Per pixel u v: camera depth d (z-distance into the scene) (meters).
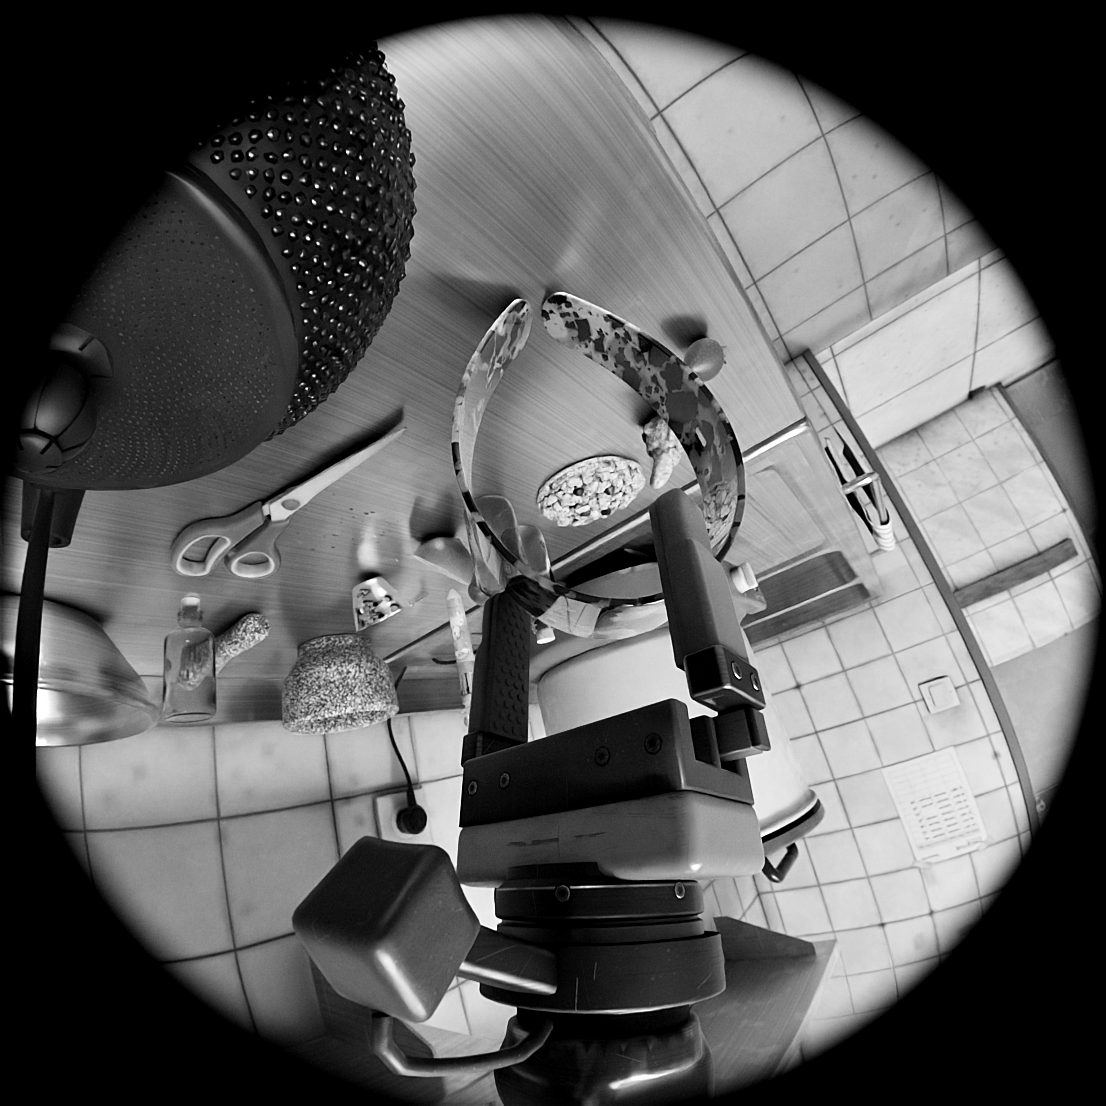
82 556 0.292
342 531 0.357
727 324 0.262
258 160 0.074
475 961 0.072
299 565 0.385
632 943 0.091
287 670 0.619
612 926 0.092
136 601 0.364
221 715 0.560
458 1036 0.446
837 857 1.344
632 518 0.467
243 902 0.499
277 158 0.076
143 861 0.440
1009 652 1.984
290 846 0.569
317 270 0.098
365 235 0.105
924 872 1.190
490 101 0.140
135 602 0.365
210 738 0.554
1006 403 2.098
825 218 1.141
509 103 0.142
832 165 0.997
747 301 0.250
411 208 0.123
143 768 0.483
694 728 0.116
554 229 0.190
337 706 0.490
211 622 0.436
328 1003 0.481
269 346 0.099
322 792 0.632
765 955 1.096
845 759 1.383
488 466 0.330
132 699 0.331
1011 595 2.011
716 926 1.185
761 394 0.331
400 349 0.226
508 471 0.341
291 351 0.101
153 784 0.484
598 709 0.540
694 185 1.007
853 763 1.368
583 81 0.140
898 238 1.231
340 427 0.262
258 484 0.284
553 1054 0.082
